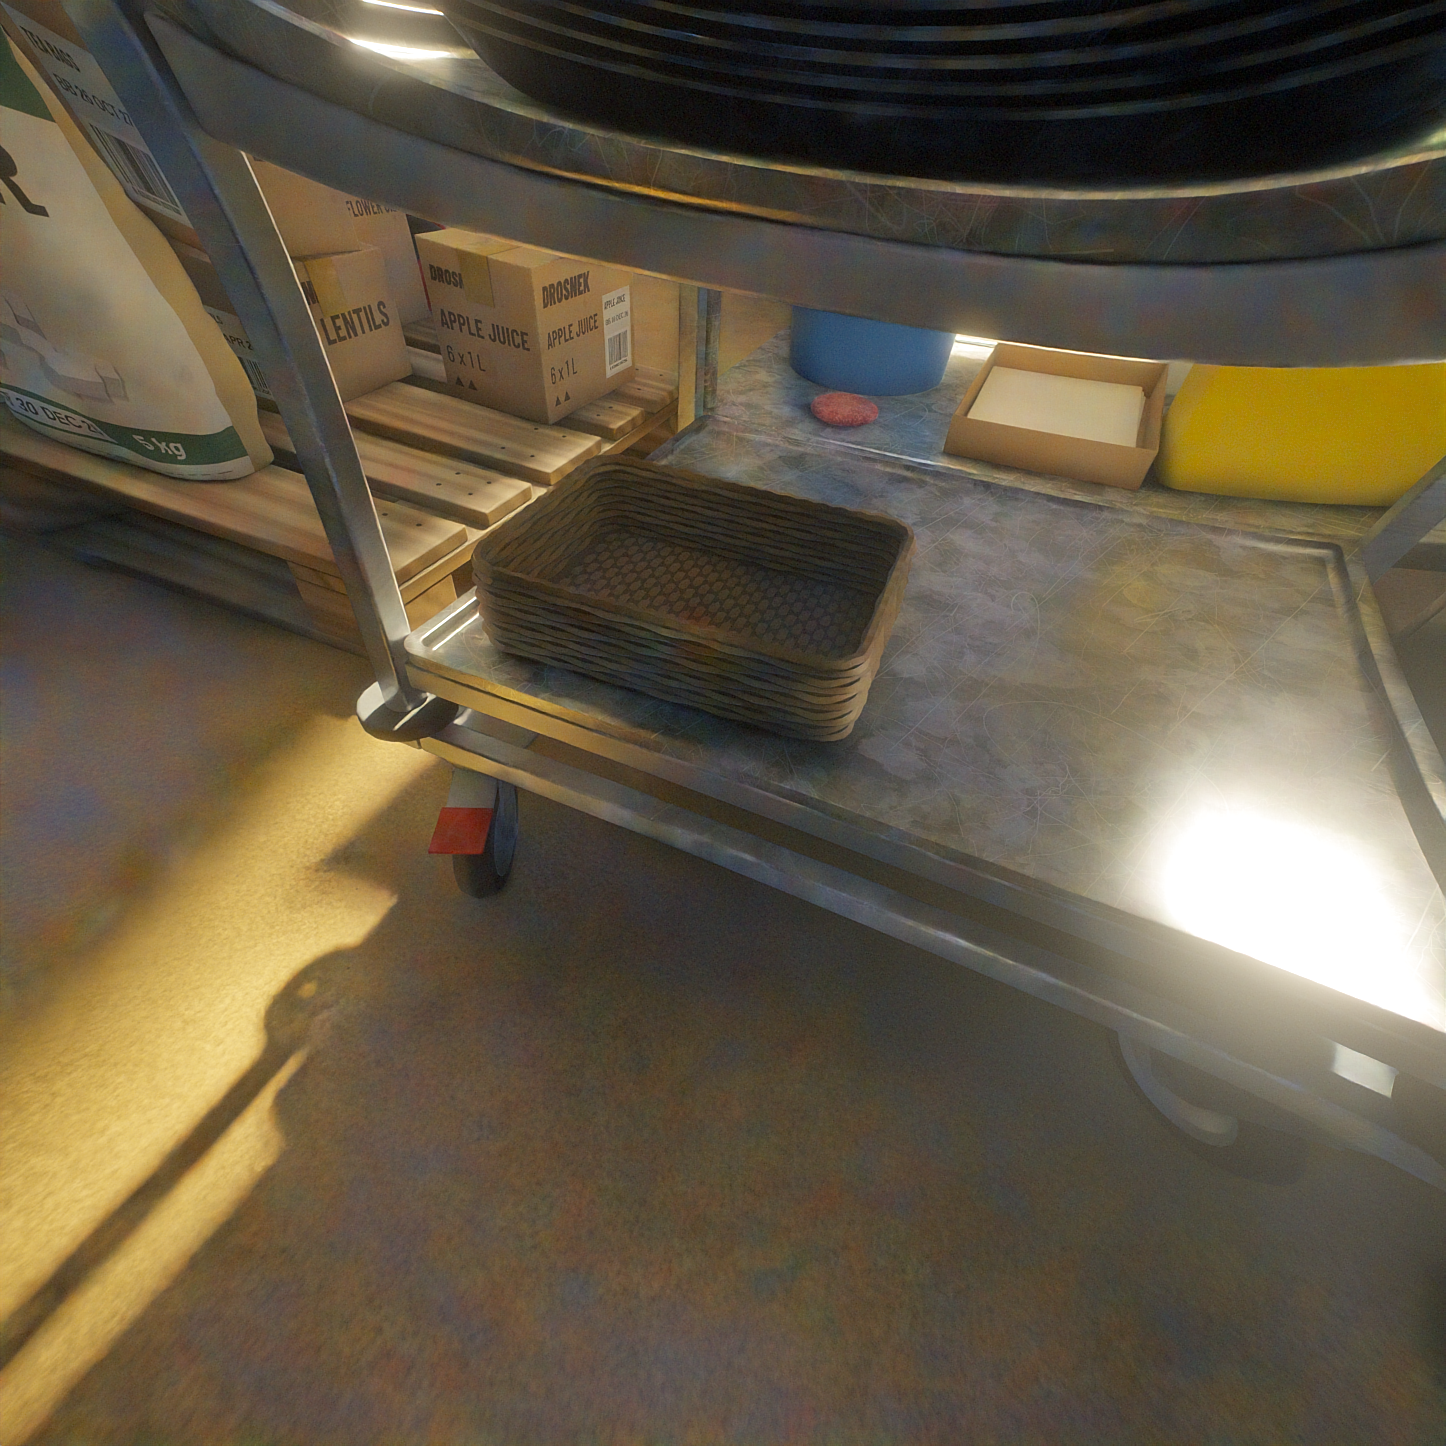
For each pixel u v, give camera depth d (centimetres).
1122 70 32.7
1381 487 92.9
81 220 86.1
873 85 34.9
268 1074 61.3
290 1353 51.4
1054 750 55.5
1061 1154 60.4
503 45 40.2
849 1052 64.4
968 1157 59.5
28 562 107.6
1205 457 94.5
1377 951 45.4
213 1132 58.8
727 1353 51.1
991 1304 53.9
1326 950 45.0
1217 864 48.7
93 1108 60.4
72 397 93.4
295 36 34.4
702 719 55.5
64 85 101.1
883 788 51.5
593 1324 51.6
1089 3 32.3
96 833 76.9
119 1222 56.0
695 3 36.2
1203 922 45.5
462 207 35.1
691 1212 55.7
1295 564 77.2
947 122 34.8
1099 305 27.8
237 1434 49.9
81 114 102.3
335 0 42.3
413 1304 52.2
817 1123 60.3
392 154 35.2
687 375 91.7
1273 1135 54.1
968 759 54.2
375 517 52.5
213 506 94.9
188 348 92.7
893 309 30.3
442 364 136.2
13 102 83.3
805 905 74.6
